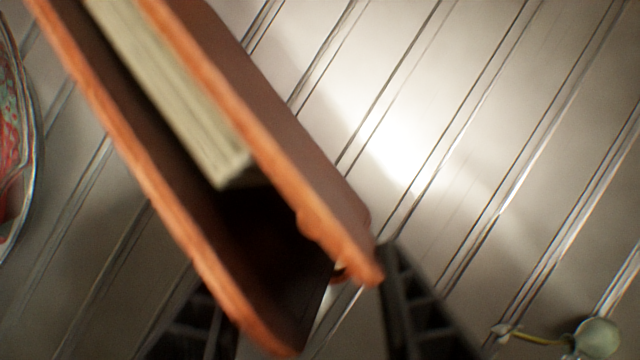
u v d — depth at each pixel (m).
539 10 0.310
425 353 0.090
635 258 0.312
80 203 0.350
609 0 0.306
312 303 0.128
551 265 0.312
